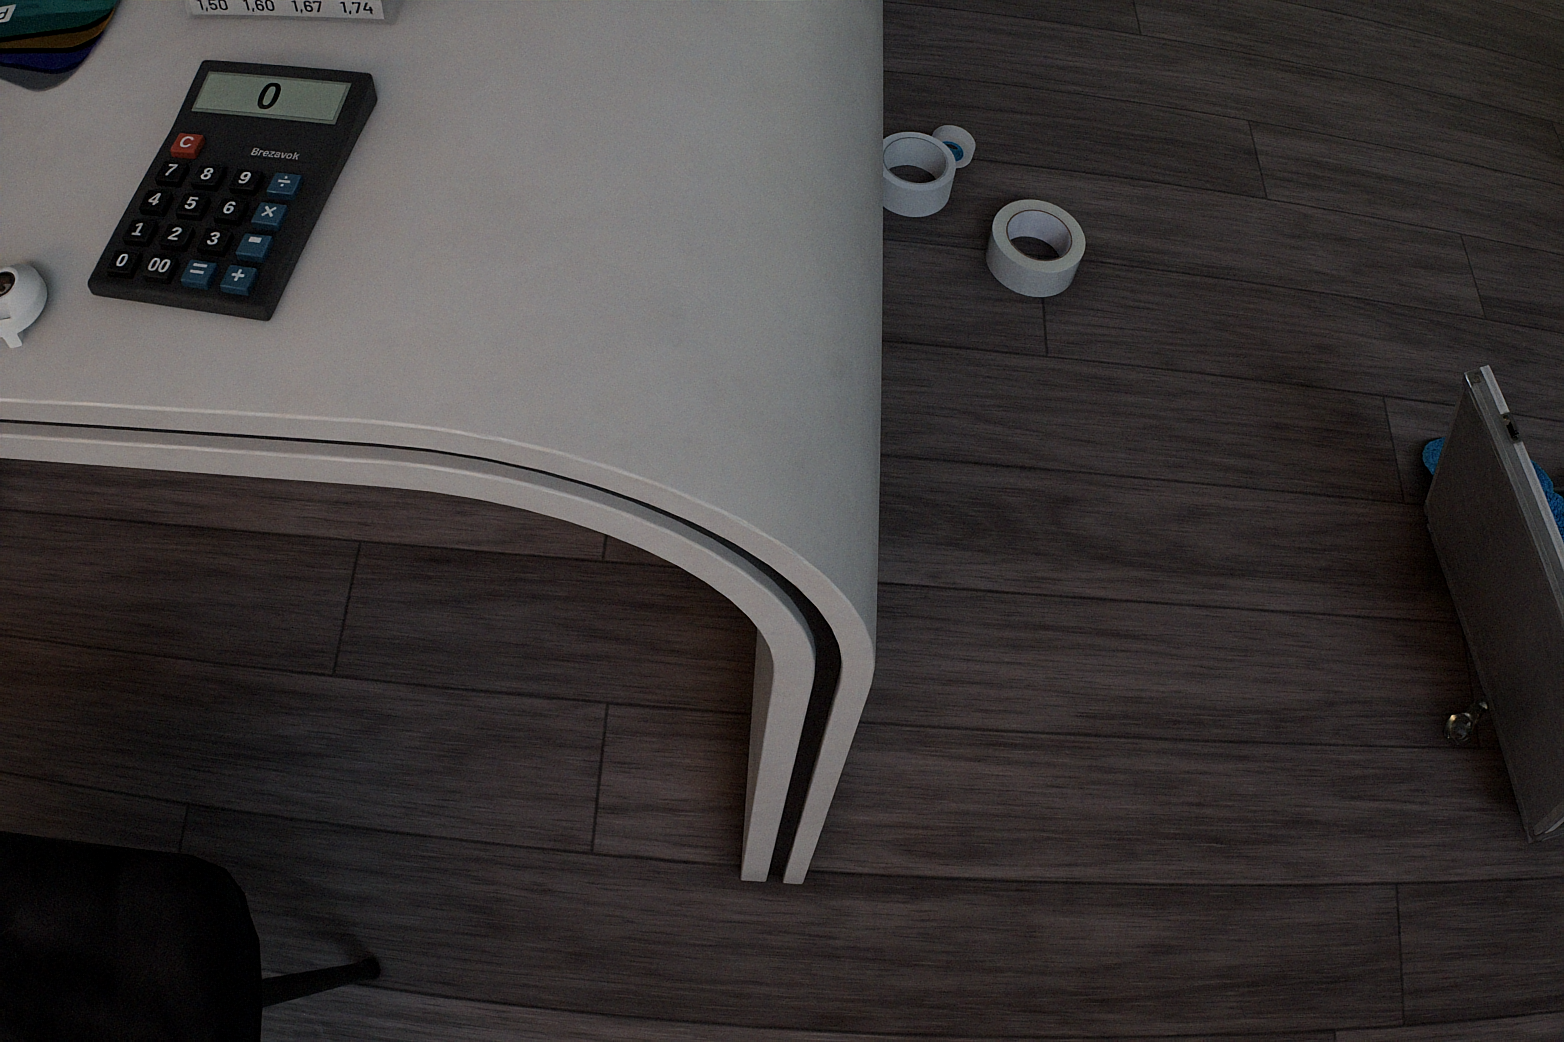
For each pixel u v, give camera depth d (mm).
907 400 1497
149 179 623
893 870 1246
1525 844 1271
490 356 599
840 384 742
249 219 612
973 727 1318
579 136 673
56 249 616
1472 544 1253
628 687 1322
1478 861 1262
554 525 1402
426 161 648
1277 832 1275
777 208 733
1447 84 1850
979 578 1397
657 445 615
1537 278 1664
